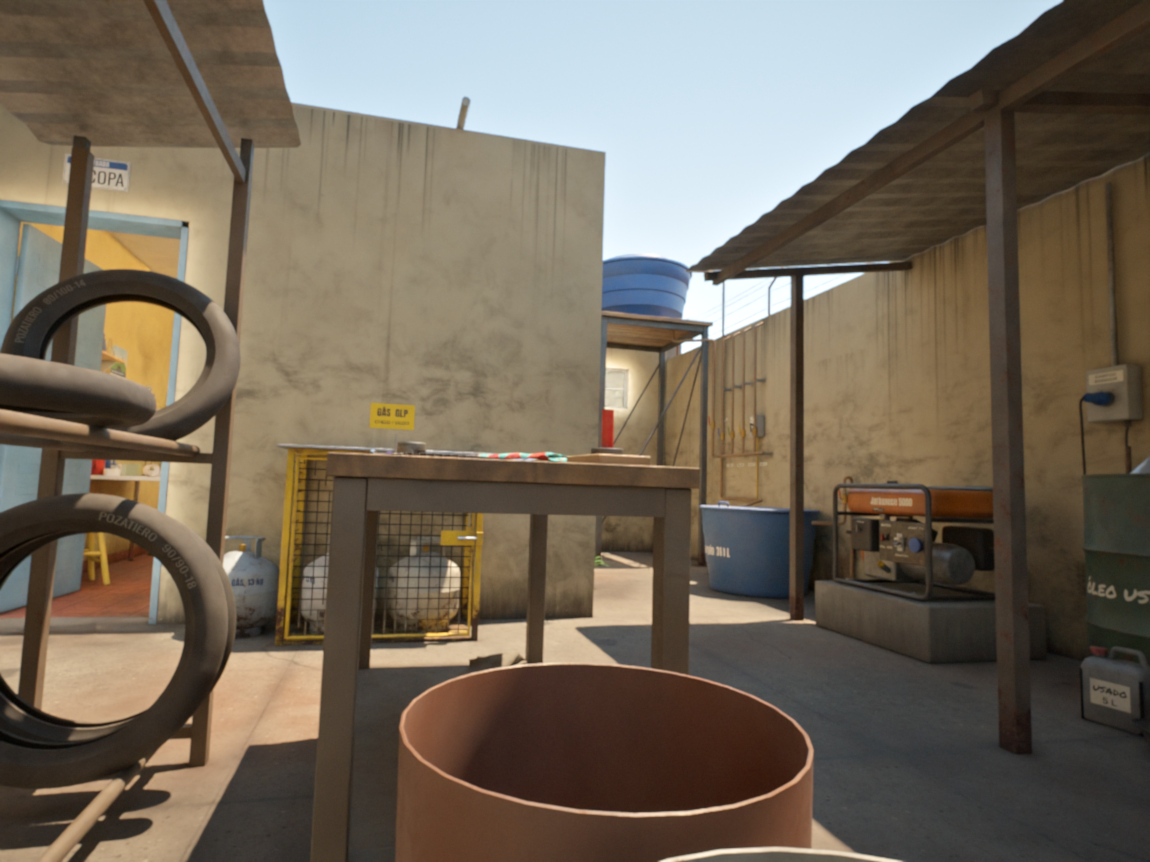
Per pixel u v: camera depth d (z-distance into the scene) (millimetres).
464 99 3542
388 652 2882
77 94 1611
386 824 1060
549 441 3822
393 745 1378
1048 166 2999
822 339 5207
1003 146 2121
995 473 2075
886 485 3405
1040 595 3367
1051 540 3327
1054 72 1956
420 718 785
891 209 3332
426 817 594
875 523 3584
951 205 3361
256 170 3546
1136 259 3012
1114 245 3109
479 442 3724
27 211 3296
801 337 4081
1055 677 2842
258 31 1460
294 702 2199
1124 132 2714
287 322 3525
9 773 1314
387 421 3609
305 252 3575
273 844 1344
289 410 3494
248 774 1656
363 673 1884
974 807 1613
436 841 580
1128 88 2321
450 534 3151
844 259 4214
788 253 3921
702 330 6838
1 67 1479
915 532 3230
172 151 3452
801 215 3252
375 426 3592
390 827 1051
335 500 965
